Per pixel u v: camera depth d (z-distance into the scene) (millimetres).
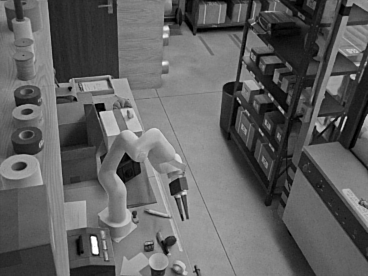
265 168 3463
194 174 3634
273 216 3310
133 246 1890
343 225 2413
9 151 1431
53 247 1022
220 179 3606
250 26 3281
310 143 3082
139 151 1724
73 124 2332
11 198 1062
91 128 2242
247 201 3420
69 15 3836
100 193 2135
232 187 3538
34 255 971
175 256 1862
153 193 2148
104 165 1845
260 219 3276
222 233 3140
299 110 2943
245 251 3025
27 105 1562
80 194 2120
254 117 3458
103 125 2392
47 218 1019
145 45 4386
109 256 1684
